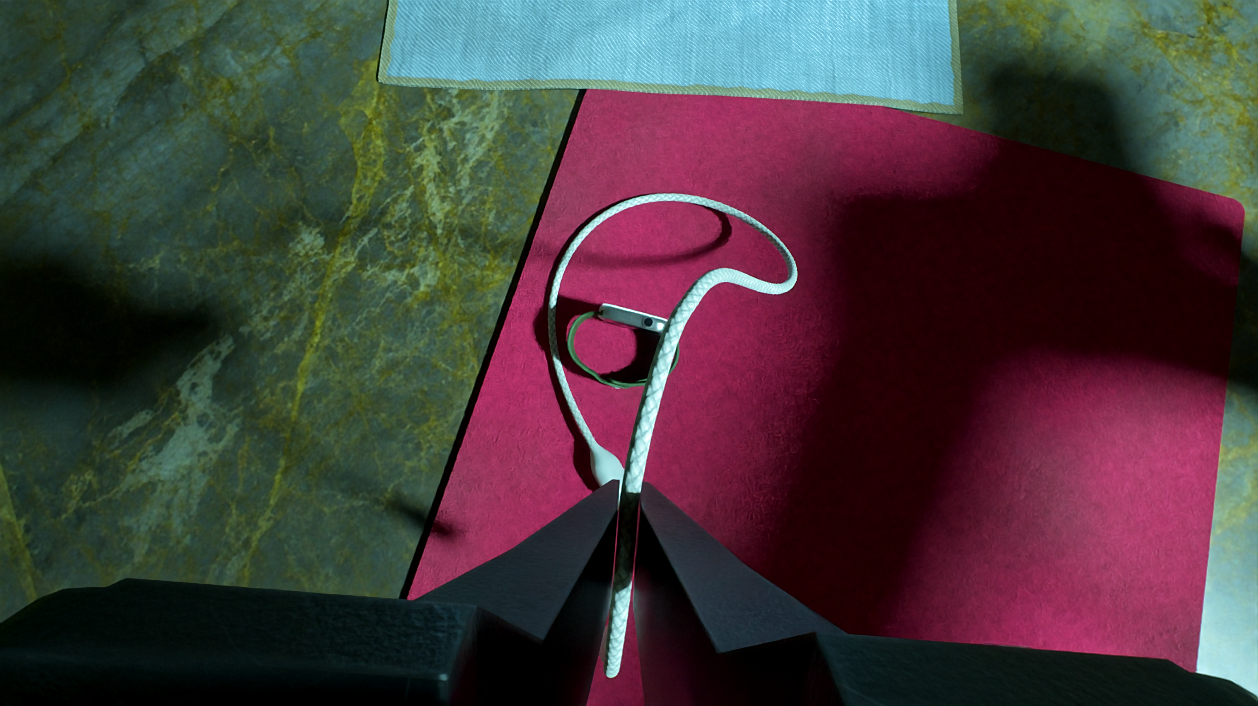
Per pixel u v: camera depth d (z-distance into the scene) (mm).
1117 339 277
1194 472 265
